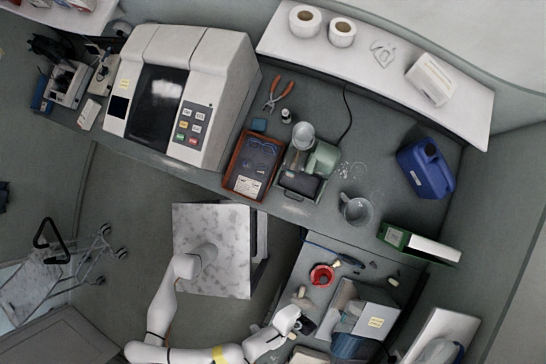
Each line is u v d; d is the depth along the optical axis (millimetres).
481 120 561
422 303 959
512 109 582
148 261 2162
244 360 631
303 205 1132
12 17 1114
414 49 584
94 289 2248
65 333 1939
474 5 370
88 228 2248
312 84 1130
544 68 434
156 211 2152
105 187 2219
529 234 510
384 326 852
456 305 707
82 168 2139
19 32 1147
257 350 669
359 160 1108
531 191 541
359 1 515
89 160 2209
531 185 546
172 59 776
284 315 752
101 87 1181
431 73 494
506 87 518
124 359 2198
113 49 1162
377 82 597
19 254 1548
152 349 614
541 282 452
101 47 1273
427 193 947
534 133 583
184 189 2125
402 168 1062
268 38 626
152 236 2156
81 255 2266
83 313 2282
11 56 1149
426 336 574
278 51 623
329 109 1122
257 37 943
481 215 761
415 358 575
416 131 1079
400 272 1083
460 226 901
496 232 638
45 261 1147
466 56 498
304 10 556
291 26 586
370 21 586
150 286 2161
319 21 553
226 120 931
